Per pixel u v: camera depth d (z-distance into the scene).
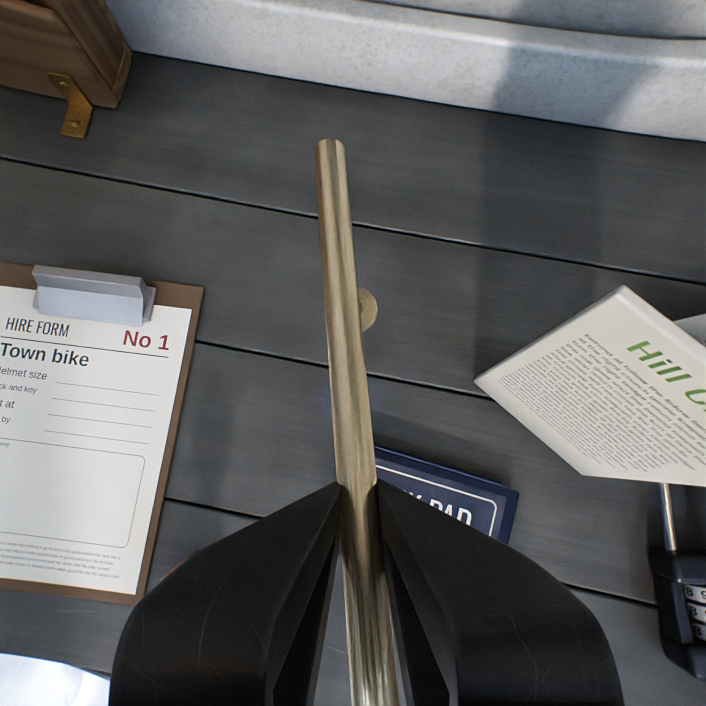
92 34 0.381
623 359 0.202
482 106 0.415
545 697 0.062
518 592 0.073
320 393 0.381
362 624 0.120
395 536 0.106
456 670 0.063
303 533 0.097
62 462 0.372
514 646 0.064
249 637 0.065
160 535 0.365
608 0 0.335
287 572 0.080
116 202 0.413
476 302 0.391
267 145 0.420
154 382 0.382
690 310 0.386
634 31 0.352
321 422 0.377
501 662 0.063
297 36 0.383
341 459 0.135
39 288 0.389
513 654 0.063
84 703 0.411
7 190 0.417
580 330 0.208
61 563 0.360
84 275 0.379
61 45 0.365
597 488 0.364
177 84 0.432
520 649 0.064
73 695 0.412
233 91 0.429
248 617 0.067
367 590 0.122
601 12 0.343
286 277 0.399
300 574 0.082
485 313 0.390
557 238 0.399
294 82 0.430
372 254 0.400
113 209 0.412
